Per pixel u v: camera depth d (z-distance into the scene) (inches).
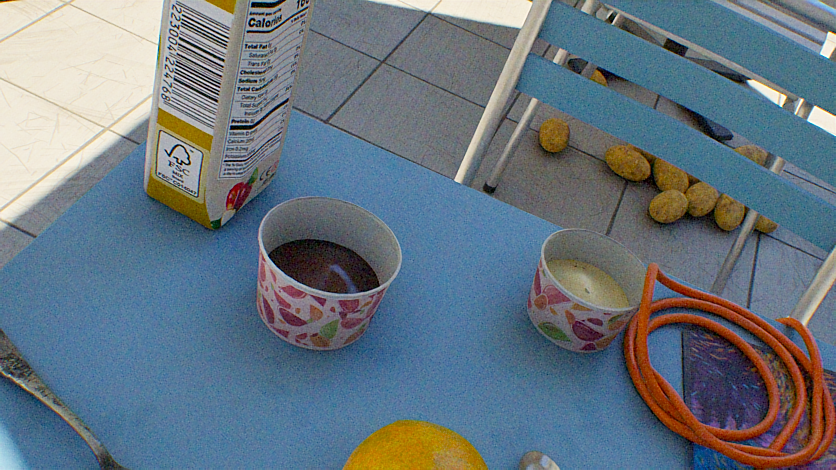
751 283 79.12
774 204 42.83
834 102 40.56
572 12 43.18
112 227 22.71
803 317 43.31
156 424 19.07
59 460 17.93
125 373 19.77
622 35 42.84
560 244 24.67
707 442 22.08
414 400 21.31
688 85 42.84
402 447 16.89
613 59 43.56
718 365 24.81
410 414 20.99
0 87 71.55
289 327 21.21
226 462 18.87
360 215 22.63
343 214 22.72
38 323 20.10
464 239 25.91
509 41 98.57
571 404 22.51
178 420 19.28
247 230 23.88
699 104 43.05
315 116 79.74
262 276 21.13
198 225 23.54
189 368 20.30
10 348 19.29
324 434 19.99
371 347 22.13
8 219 62.12
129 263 22.02
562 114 90.72
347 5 94.97
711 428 22.69
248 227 23.97
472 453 17.35
